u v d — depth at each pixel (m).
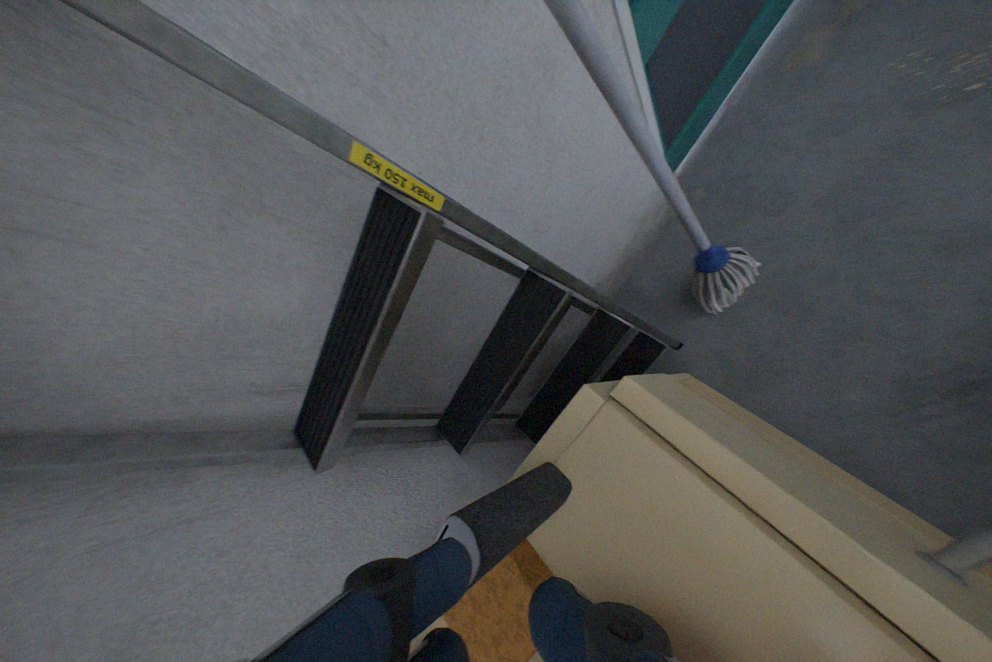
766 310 0.736
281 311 0.352
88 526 0.280
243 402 0.392
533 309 0.409
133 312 0.270
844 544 0.110
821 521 0.114
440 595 0.066
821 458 0.606
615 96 0.311
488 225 0.314
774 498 0.124
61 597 0.240
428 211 0.235
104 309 0.258
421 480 0.517
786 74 0.758
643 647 0.054
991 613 0.117
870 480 0.599
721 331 0.795
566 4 0.243
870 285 0.626
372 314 0.270
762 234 0.757
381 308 0.265
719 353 0.793
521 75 0.360
